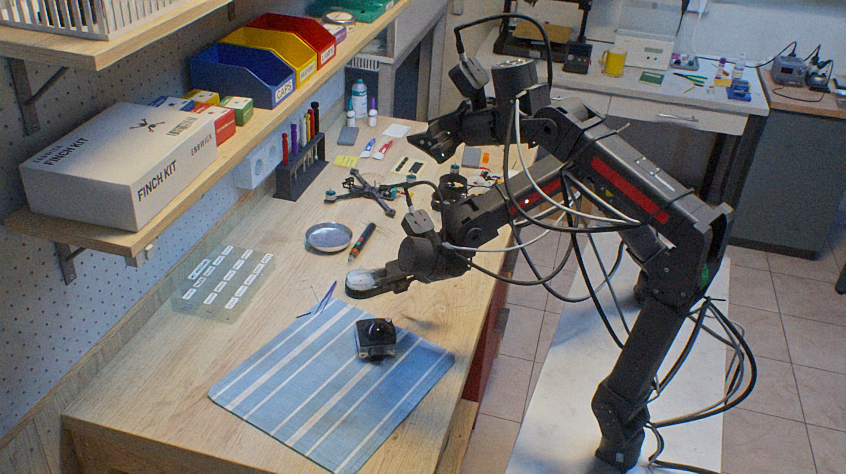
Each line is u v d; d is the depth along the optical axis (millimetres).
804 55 3255
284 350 1355
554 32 3203
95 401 1230
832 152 2974
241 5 1535
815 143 2974
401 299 1510
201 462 1167
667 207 892
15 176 1010
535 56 3046
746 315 2933
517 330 2775
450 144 1055
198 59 1371
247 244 1647
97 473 1273
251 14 1586
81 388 1248
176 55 1336
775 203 3148
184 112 1143
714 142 3563
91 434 1210
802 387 2599
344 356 1350
